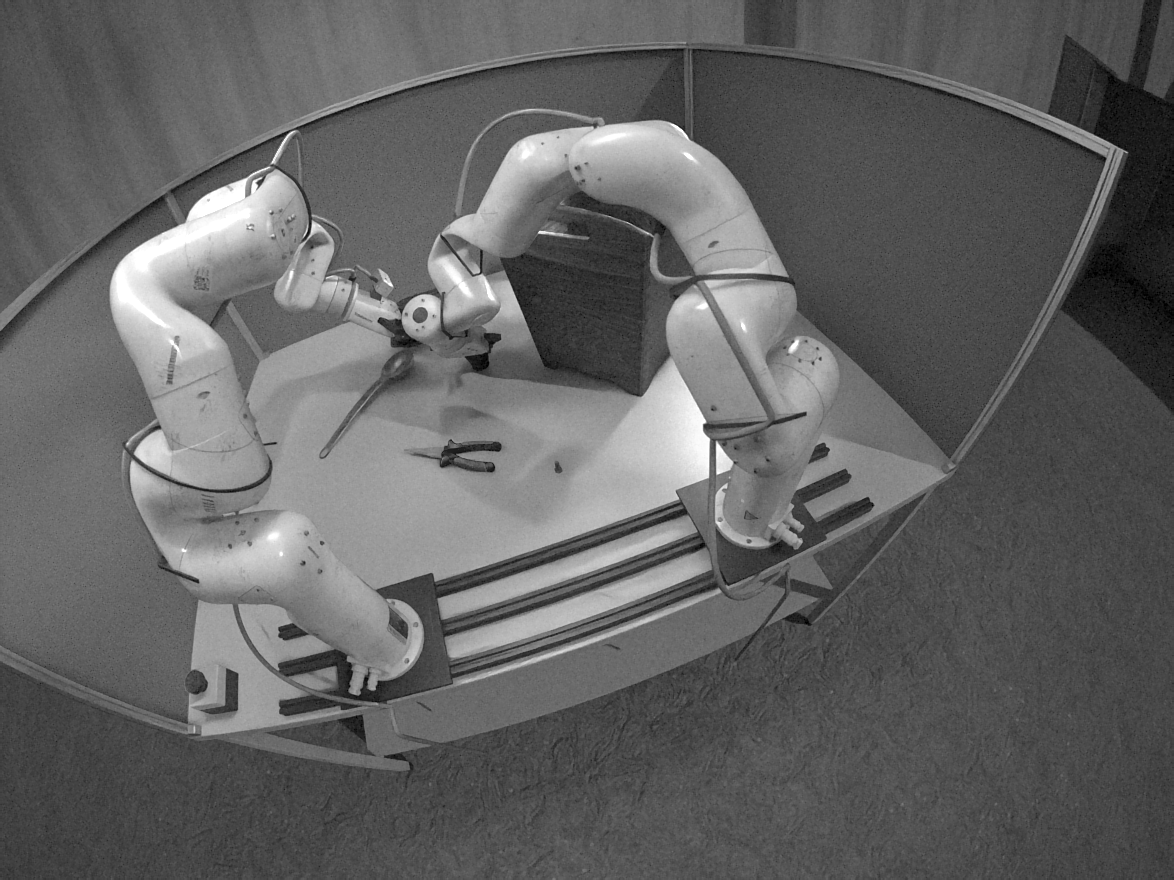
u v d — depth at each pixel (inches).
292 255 14.23
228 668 23.00
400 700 21.86
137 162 29.60
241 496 12.85
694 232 14.86
